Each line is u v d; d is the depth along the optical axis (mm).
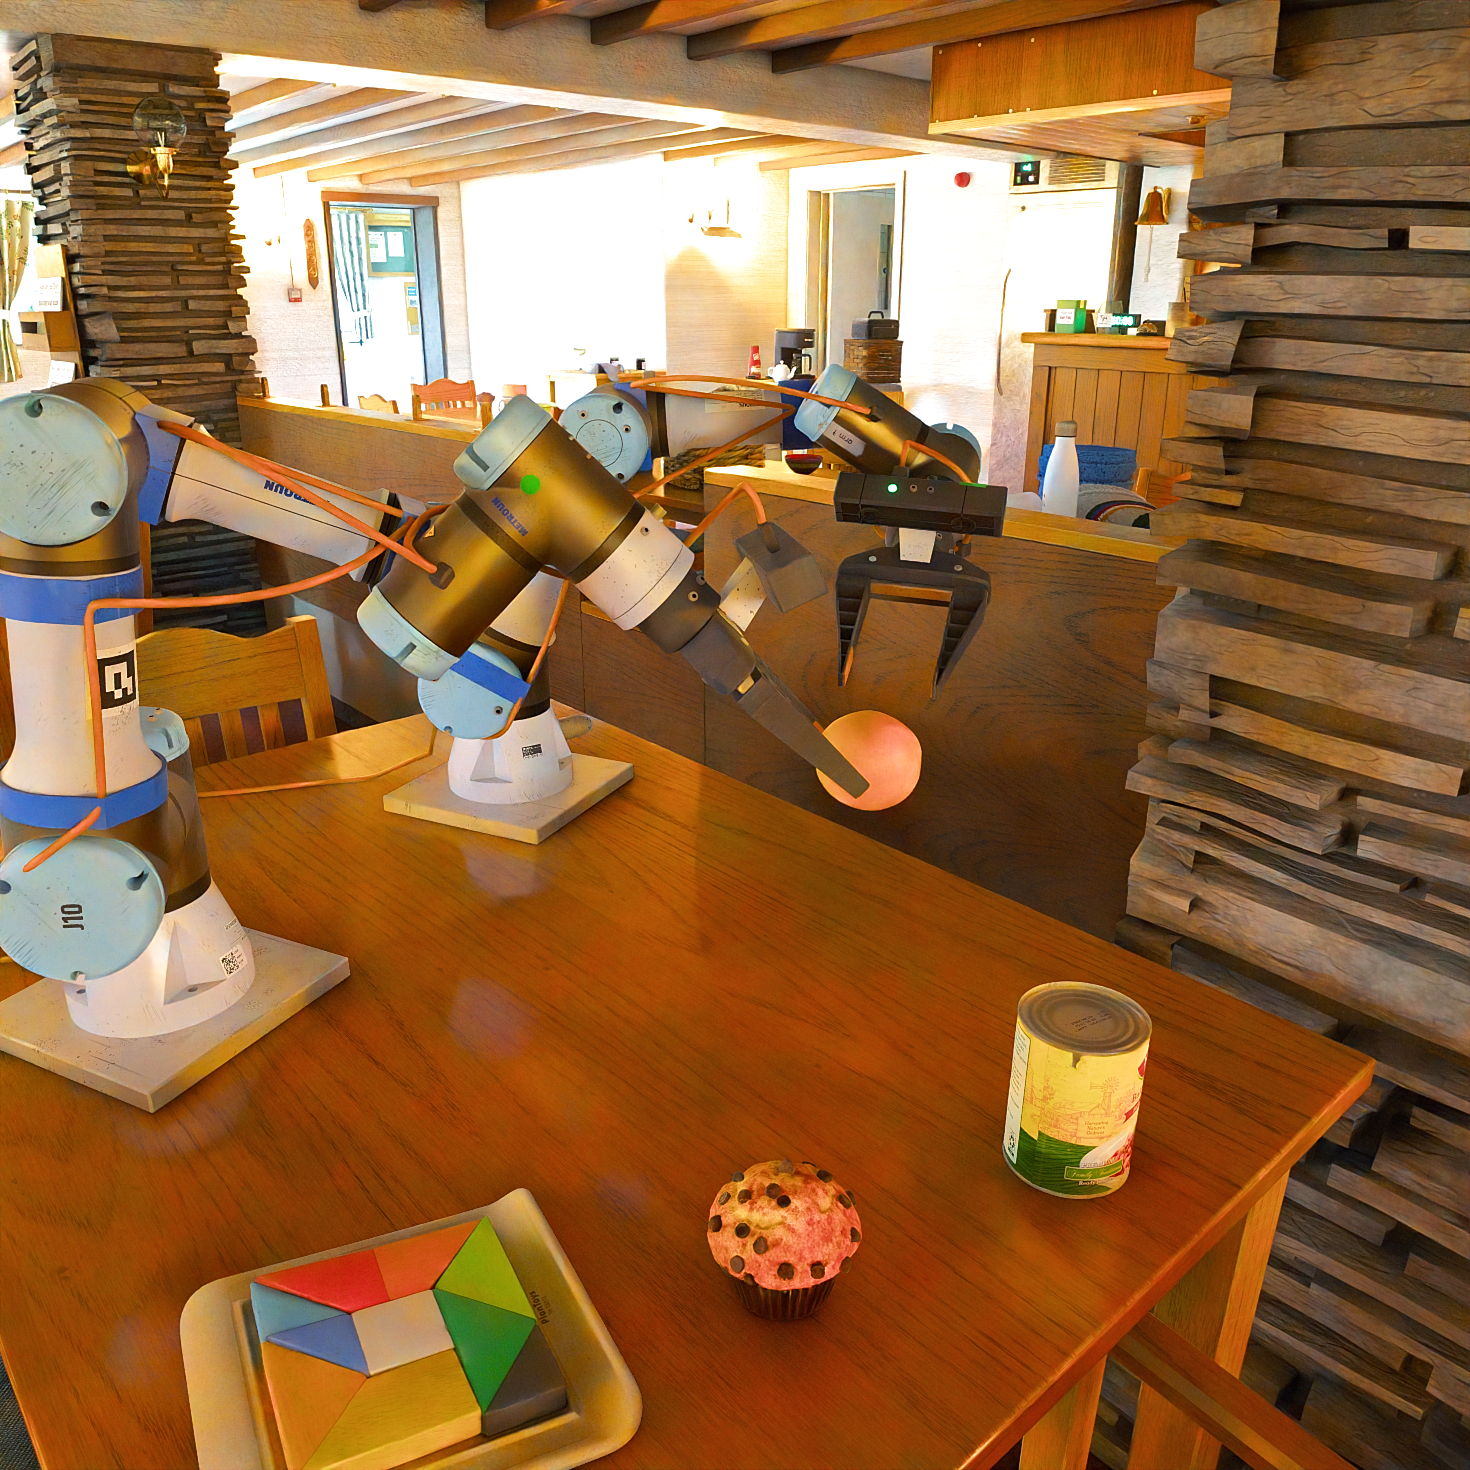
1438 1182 900
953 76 4580
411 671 673
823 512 1855
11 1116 743
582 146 7178
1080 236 6143
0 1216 660
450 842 1130
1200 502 948
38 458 573
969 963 926
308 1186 689
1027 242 6385
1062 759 1620
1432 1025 879
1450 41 712
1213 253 848
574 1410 537
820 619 1916
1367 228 791
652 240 8212
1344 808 918
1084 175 6046
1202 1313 863
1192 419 893
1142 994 884
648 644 2292
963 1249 645
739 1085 782
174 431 621
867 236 9043
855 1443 533
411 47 3824
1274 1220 853
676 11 3875
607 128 6944
